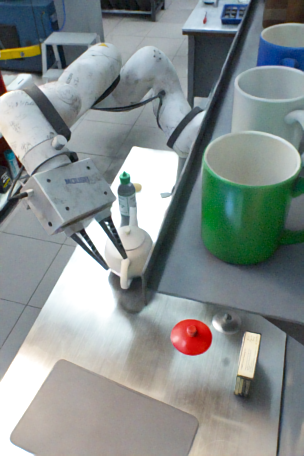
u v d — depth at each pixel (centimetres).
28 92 68.7
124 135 331.3
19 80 271.7
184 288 37.5
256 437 84.3
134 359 98.0
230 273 38.4
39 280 232.9
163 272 39.0
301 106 41.8
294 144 45.3
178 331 88.1
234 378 93.2
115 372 96.1
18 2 382.1
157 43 456.2
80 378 95.5
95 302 110.2
